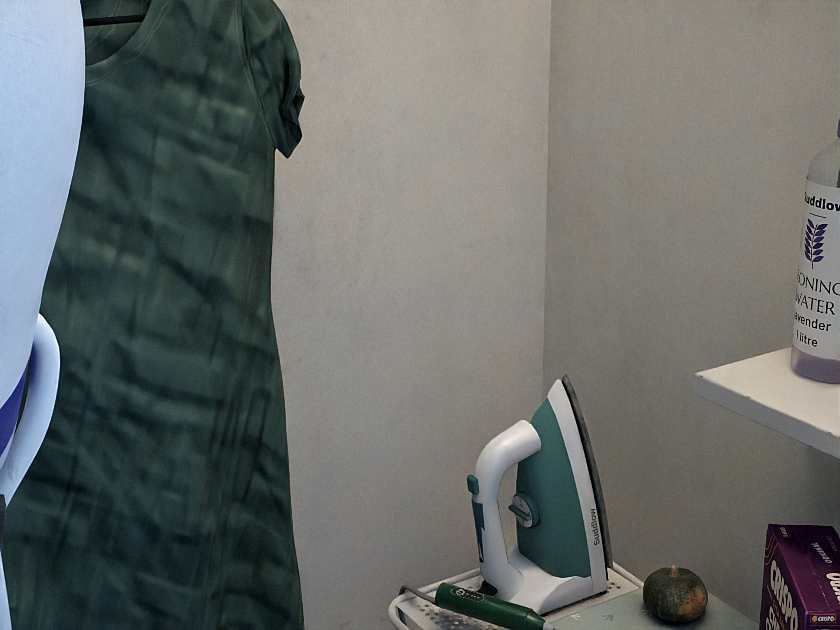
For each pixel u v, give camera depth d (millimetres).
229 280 1368
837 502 1361
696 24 1408
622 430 1651
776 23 1312
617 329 1622
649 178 1519
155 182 1312
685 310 1508
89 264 1294
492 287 1690
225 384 1403
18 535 1353
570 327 1705
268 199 1392
